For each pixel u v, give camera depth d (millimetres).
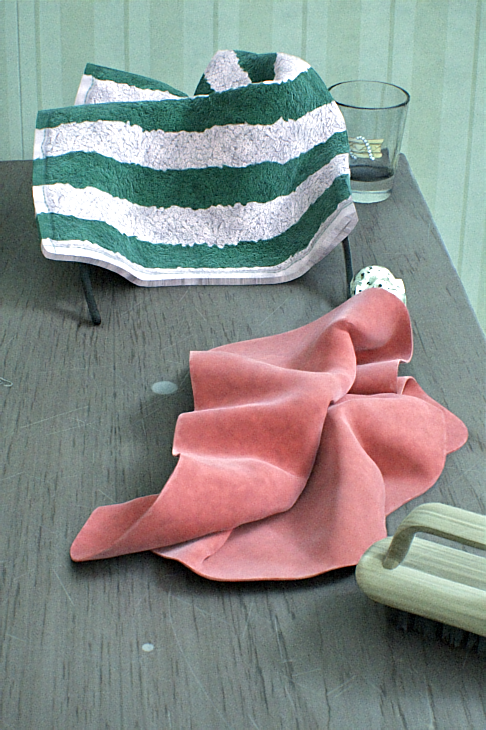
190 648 561
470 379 730
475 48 1175
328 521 609
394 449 652
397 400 666
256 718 528
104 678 545
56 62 1157
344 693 540
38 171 818
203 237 832
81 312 783
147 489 649
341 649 561
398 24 1162
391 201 907
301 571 593
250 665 553
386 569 565
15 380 724
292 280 817
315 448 643
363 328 706
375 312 715
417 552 574
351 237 864
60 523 627
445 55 1176
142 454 672
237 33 1156
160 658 555
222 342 758
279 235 831
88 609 579
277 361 722
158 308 788
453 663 554
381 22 1160
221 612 579
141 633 568
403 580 559
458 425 692
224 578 587
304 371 664
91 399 710
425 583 558
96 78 870
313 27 1158
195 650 560
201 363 677
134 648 560
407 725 526
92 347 752
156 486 651
